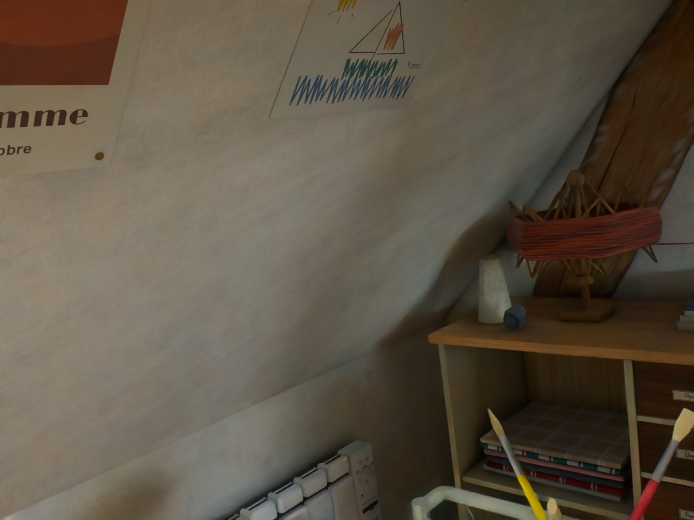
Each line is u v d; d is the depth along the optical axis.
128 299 0.918
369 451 1.721
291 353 1.463
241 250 1.026
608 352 1.321
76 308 0.856
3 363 0.834
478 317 1.688
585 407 1.745
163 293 0.966
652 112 1.580
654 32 1.543
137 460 1.310
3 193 0.653
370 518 1.720
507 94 1.266
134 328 0.979
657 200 1.611
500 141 1.406
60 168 0.677
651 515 1.336
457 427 1.658
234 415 1.492
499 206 1.705
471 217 1.621
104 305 0.891
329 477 1.620
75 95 0.627
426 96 1.070
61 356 0.907
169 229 0.870
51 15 0.555
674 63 1.527
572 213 1.707
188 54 0.686
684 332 1.346
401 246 1.451
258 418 1.544
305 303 1.325
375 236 1.322
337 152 1.011
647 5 1.420
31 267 0.750
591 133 1.698
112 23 0.599
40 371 0.898
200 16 0.662
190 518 1.400
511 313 1.531
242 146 0.851
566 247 1.422
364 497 1.703
